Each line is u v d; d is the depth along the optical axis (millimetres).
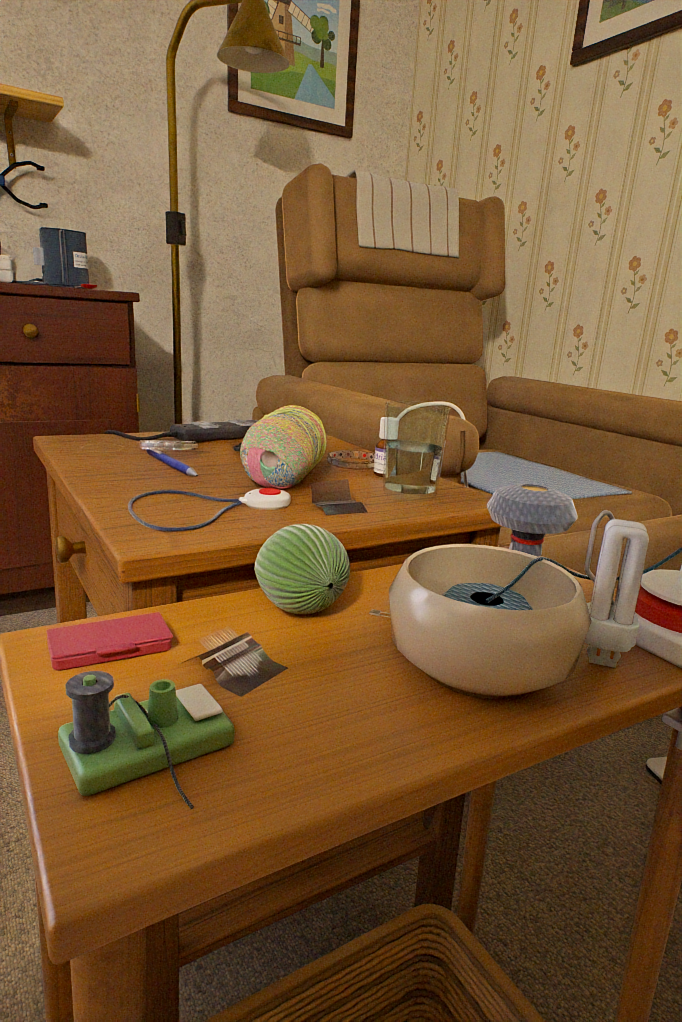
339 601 544
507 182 1910
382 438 795
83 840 292
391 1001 740
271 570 484
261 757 351
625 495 1344
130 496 657
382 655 462
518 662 383
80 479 707
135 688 406
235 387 2201
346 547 605
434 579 496
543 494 549
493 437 1832
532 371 1895
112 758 323
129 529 564
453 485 781
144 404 2064
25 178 1751
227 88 1939
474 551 491
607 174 1635
